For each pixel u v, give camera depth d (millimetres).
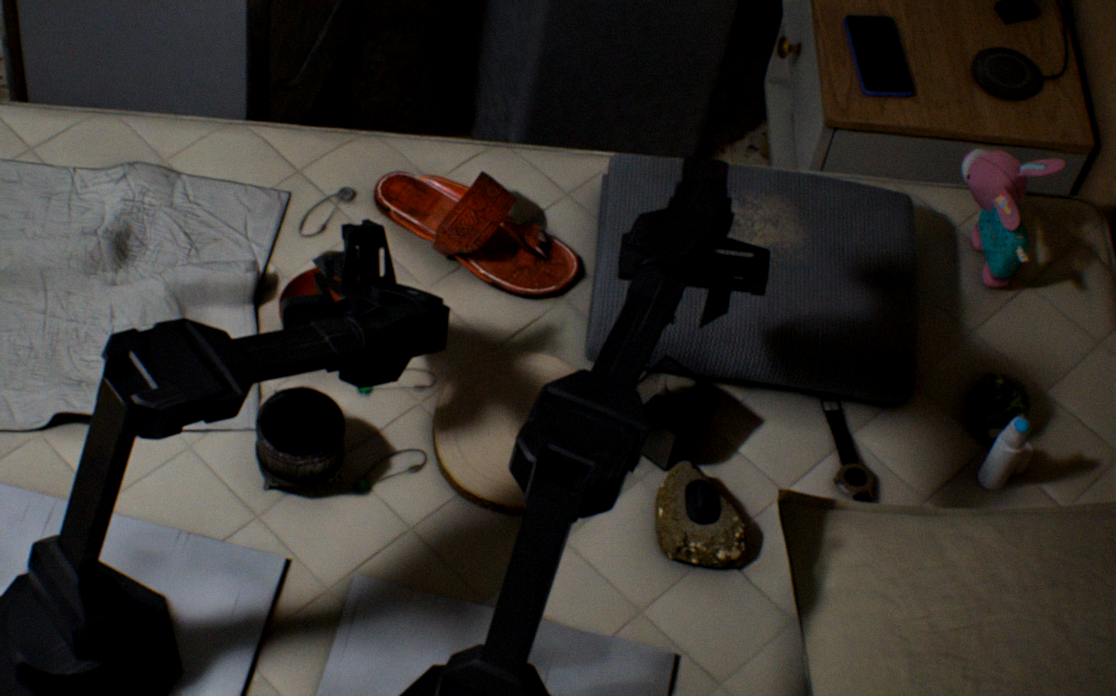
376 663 1963
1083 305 2381
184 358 1667
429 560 2055
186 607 1976
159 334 1678
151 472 2081
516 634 1733
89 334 2178
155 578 1992
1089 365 2323
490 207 2268
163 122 2399
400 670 1961
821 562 1853
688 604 2058
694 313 2190
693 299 2203
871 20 2693
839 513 1901
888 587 1816
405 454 2134
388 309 1866
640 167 2320
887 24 2692
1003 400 2221
